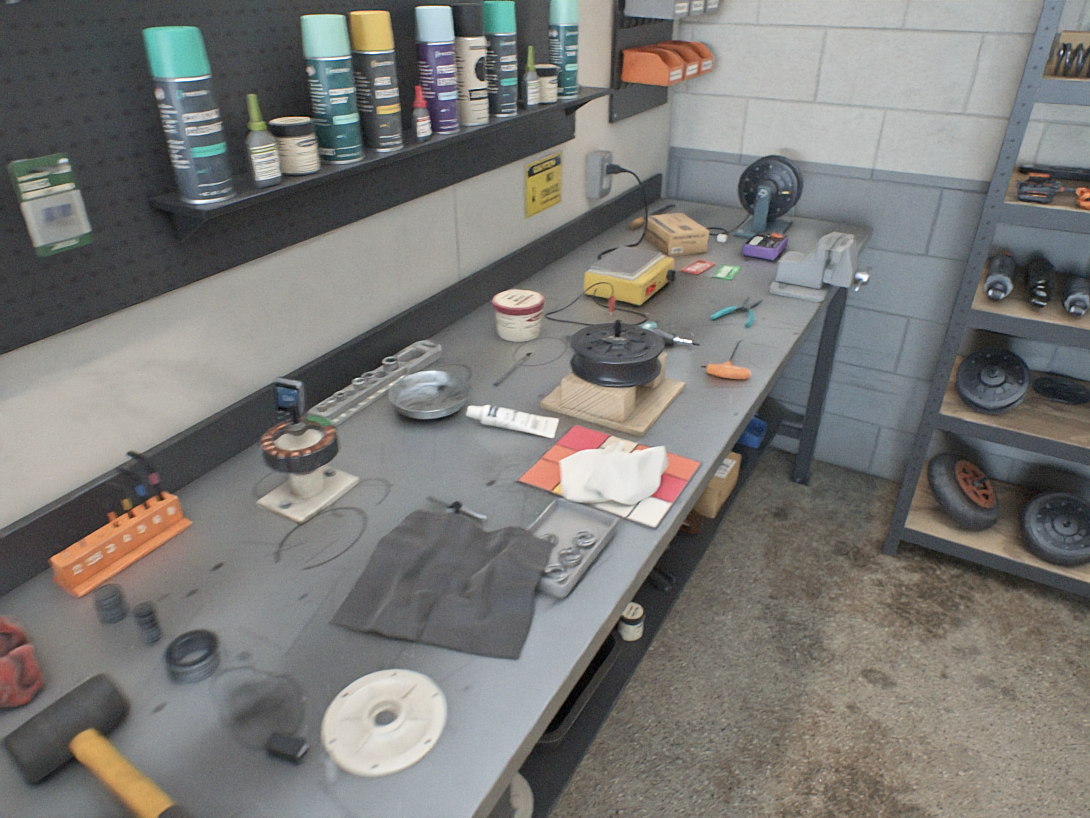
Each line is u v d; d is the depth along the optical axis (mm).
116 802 739
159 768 770
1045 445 2000
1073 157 2045
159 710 829
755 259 2055
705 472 1209
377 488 1173
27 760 731
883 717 1868
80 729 765
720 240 2180
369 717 812
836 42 2204
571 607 958
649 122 2391
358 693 842
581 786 1714
